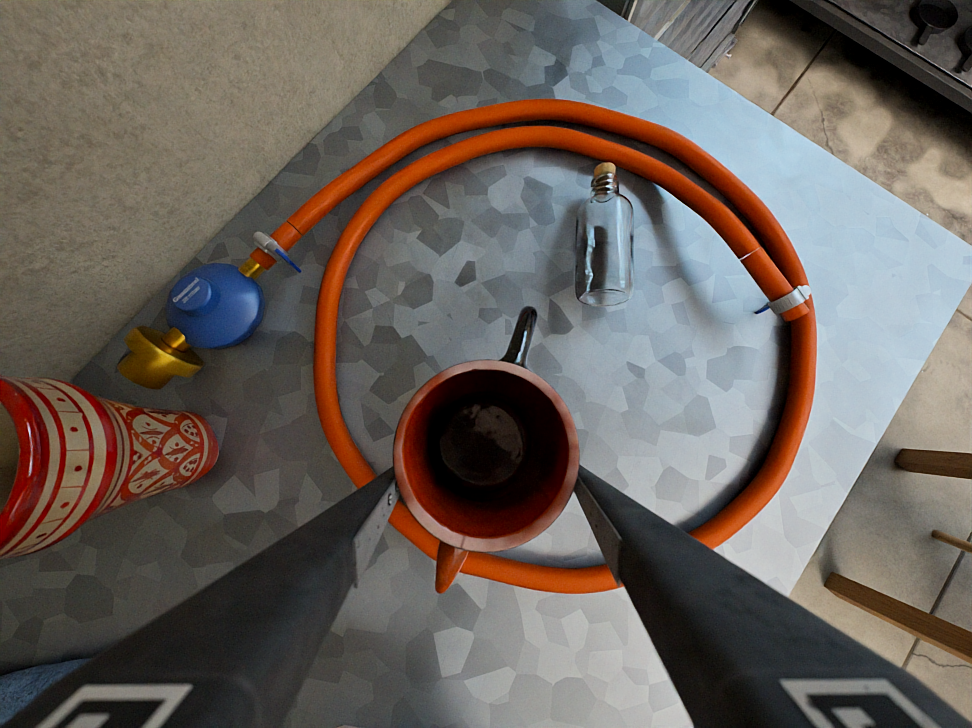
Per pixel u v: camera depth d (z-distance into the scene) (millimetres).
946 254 280
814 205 285
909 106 1387
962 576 1112
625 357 262
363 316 263
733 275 274
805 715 55
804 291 237
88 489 154
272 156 271
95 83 174
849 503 1141
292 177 280
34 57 154
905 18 1244
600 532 123
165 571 233
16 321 208
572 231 277
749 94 1381
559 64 302
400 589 234
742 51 1413
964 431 1186
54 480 140
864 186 289
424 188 281
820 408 259
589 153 279
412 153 285
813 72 1404
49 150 175
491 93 296
